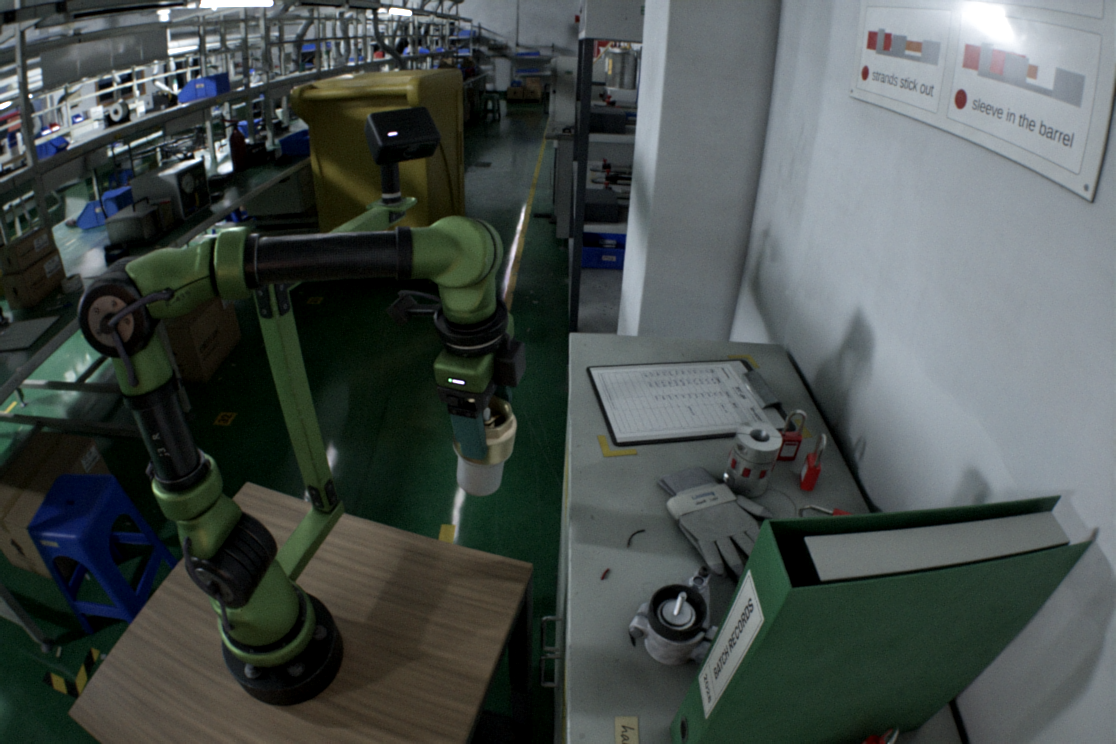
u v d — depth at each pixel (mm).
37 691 1113
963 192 560
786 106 1117
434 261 462
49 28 4984
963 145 544
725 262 1467
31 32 4769
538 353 2867
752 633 329
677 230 1421
